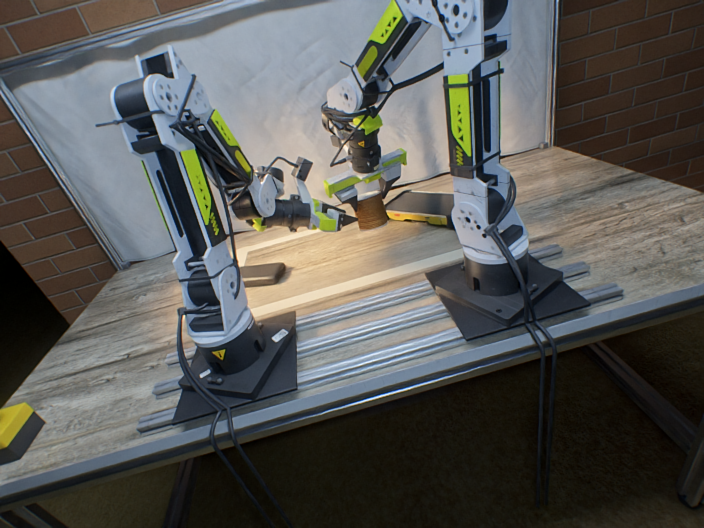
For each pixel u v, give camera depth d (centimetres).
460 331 53.5
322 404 54.2
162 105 43.9
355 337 59.9
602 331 56.9
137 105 43.5
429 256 77.1
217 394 53.8
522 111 110.5
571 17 123.3
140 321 83.3
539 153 111.5
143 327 80.8
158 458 56.8
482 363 57.3
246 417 53.3
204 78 95.4
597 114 140.9
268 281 81.9
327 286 76.8
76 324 89.7
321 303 72.0
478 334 51.7
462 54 42.1
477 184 49.3
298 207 73.2
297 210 73.0
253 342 55.3
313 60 96.9
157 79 43.8
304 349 59.2
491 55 41.6
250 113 101.1
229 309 52.4
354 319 65.4
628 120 144.1
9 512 59.5
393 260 79.2
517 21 99.1
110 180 103.7
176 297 89.0
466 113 44.8
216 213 52.1
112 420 58.5
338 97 62.9
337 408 56.7
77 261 136.5
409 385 57.1
